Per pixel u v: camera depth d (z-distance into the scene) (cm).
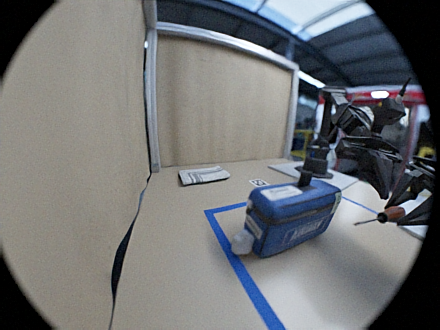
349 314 7.2
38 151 6.0
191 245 21.3
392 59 125.7
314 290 12.0
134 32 27.2
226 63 62.5
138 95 41.0
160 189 42.4
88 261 9.7
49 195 6.7
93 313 6.7
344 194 37.6
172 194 39.5
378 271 10.5
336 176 53.4
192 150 71.5
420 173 8.1
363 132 18.1
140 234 22.8
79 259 8.3
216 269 17.0
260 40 245.5
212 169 57.7
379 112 12.9
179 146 68.0
